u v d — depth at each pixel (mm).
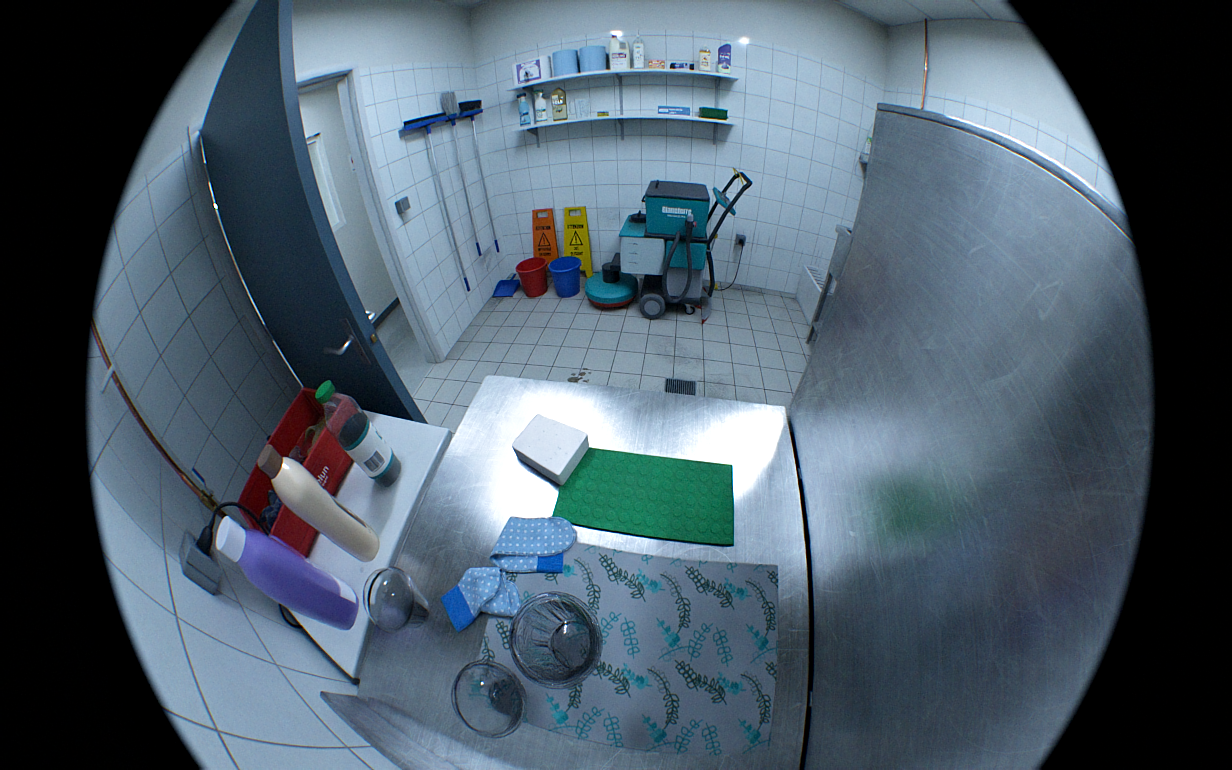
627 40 1392
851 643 253
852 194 1813
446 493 533
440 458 621
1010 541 83
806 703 282
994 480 114
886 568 236
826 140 1591
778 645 349
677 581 428
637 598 415
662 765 255
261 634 187
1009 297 96
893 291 269
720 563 440
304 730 99
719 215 2301
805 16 906
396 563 467
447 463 576
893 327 274
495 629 381
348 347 671
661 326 2287
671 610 400
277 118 188
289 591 232
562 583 431
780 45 1168
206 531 152
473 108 1686
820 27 928
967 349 154
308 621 328
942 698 87
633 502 514
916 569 188
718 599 404
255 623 195
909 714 112
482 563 451
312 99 933
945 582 144
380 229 1372
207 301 381
